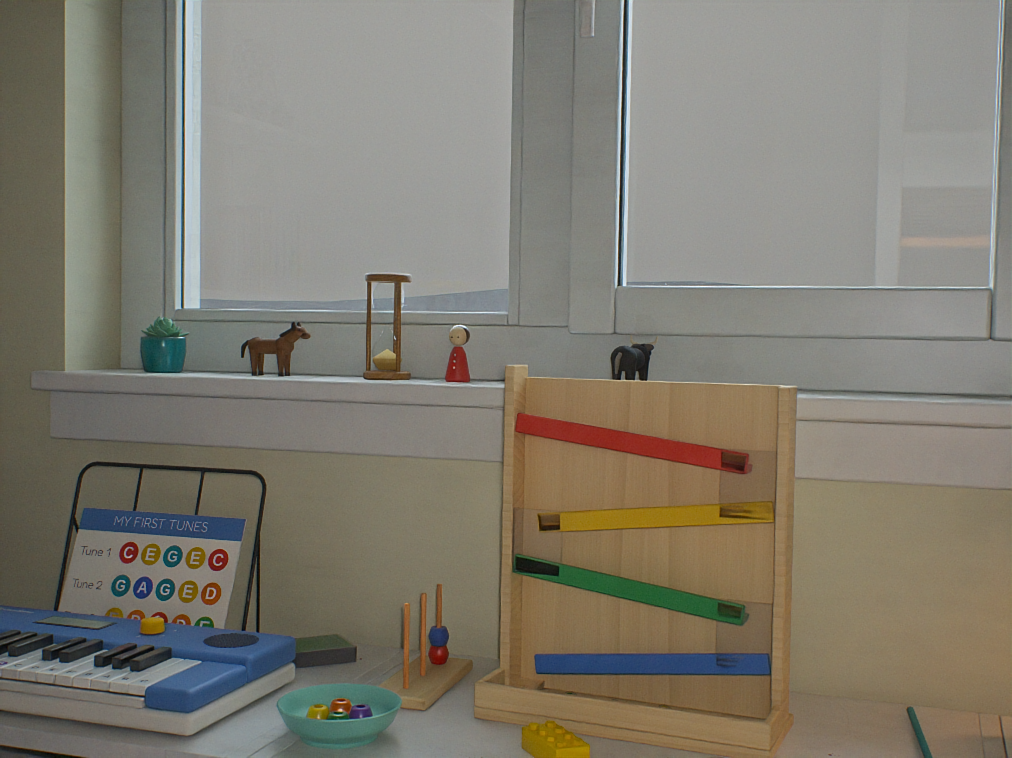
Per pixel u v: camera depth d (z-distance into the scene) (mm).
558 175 1446
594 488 1179
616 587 1145
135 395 1505
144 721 1078
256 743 1065
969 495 1207
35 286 1562
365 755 1040
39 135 1552
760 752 1039
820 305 1334
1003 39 1268
